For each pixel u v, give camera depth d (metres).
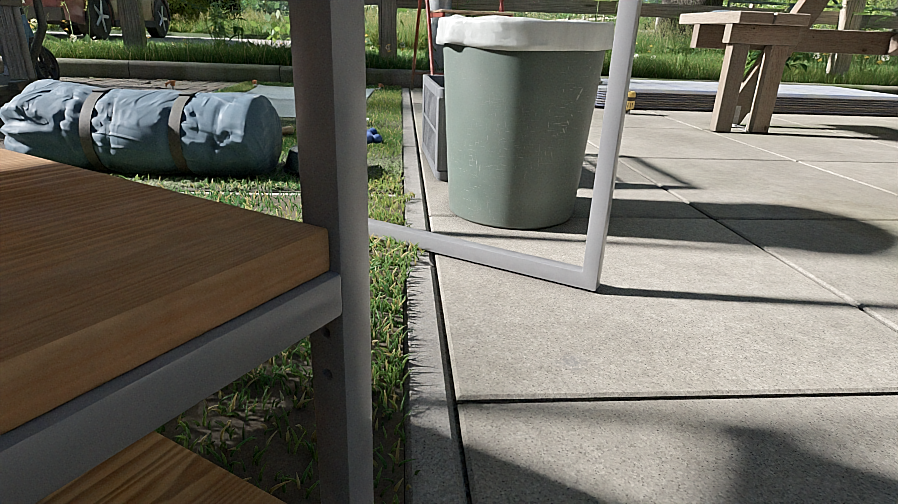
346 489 0.312
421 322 0.704
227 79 3.414
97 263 0.209
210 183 1.239
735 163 1.703
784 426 0.539
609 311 0.753
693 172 1.564
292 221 0.261
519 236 1.018
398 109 2.450
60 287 0.189
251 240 0.236
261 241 0.236
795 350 0.676
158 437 0.397
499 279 0.837
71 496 0.346
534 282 0.831
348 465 0.305
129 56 3.480
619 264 0.910
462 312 0.734
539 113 0.955
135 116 1.231
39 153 1.257
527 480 0.462
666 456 0.495
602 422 0.535
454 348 0.650
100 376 0.173
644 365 0.632
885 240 1.073
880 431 0.538
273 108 1.344
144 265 0.209
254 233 0.244
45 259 0.210
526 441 0.506
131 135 1.227
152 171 1.287
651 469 0.479
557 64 0.924
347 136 0.245
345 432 0.297
